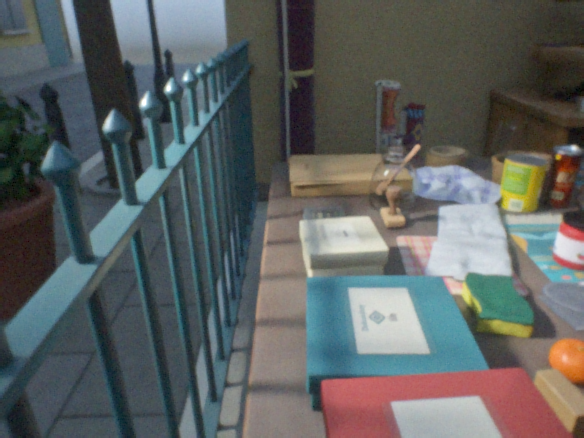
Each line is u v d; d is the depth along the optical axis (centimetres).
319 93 166.9
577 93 143.4
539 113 134.0
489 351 54.6
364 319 52.1
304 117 155.2
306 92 152.1
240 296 110.5
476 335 57.3
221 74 97.0
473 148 176.3
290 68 149.4
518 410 35.0
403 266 73.2
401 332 49.9
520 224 85.9
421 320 51.7
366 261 65.8
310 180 101.2
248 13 155.5
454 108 169.8
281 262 75.2
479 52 161.6
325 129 172.5
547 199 93.3
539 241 79.5
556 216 88.7
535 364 52.5
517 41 160.2
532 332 57.6
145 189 45.1
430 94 167.5
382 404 35.8
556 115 125.4
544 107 133.6
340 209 90.8
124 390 37.6
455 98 168.2
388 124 147.6
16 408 23.4
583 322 58.8
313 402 46.4
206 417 76.8
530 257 75.0
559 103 138.8
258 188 177.5
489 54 161.9
